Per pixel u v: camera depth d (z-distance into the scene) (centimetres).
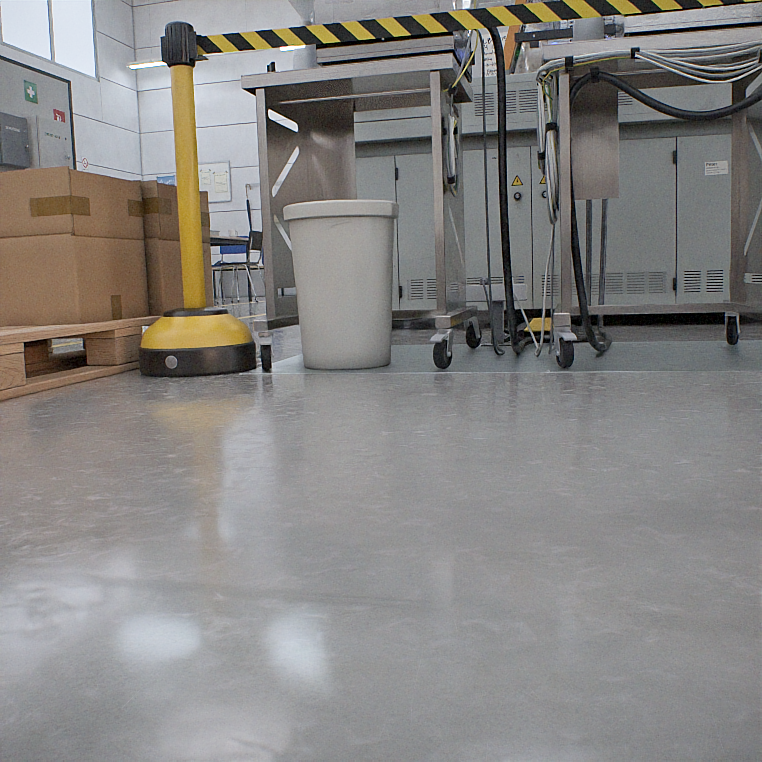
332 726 42.5
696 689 44.6
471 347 252.8
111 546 73.4
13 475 102.7
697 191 309.3
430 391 164.0
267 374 203.8
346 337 203.8
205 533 76.4
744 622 52.8
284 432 125.7
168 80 1177.5
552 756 39.0
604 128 224.4
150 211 241.8
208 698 45.8
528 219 326.3
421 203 335.9
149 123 1193.9
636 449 105.0
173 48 205.8
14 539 76.2
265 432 126.3
